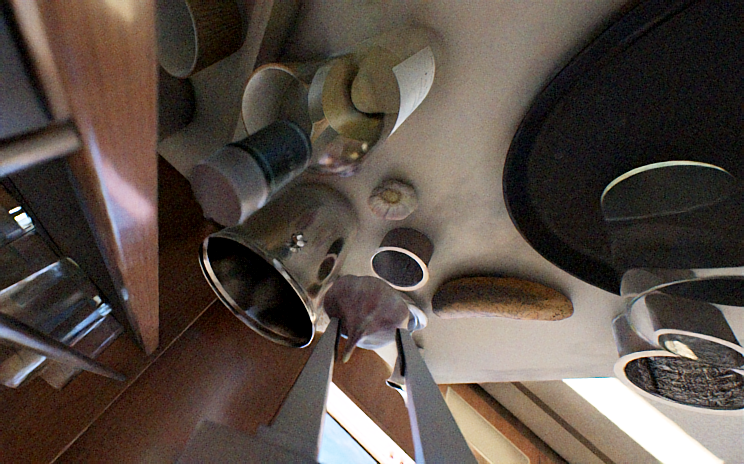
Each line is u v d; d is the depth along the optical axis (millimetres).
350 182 404
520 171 266
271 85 325
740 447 1021
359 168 354
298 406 124
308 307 290
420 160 327
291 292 460
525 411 1554
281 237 316
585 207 256
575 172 247
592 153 234
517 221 281
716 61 177
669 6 177
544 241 282
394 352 565
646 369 278
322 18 307
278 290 468
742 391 231
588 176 243
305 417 119
